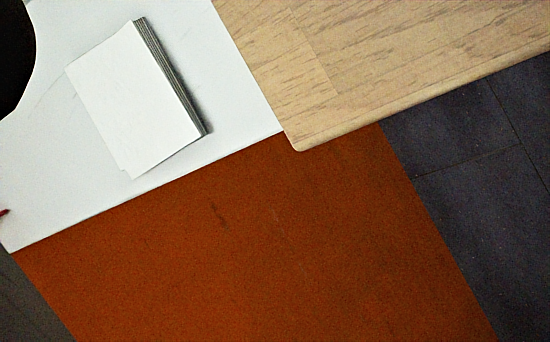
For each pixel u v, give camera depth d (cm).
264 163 195.2
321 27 50.3
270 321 190.3
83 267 177.5
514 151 185.4
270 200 194.5
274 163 196.1
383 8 46.9
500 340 210.4
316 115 53.6
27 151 112.3
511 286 201.2
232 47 78.7
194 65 83.2
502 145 186.8
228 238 189.6
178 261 184.8
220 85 81.9
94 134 100.0
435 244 208.2
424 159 202.6
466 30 44.1
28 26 15.0
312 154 199.9
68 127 103.1
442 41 45.3
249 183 193.2
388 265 202.8
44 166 111.0
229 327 186.8
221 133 84.8
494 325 209.7
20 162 114.8
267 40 53.6
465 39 44.3
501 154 187.9
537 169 183.5
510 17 42.1
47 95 103.2
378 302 200.5
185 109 84.3
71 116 101.7
